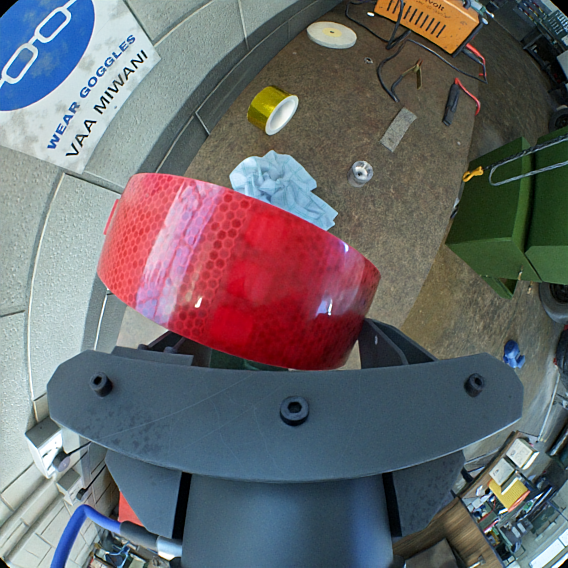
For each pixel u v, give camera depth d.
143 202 0.070
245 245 0.067
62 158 0.158
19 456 0.140
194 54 0.229
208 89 0.332
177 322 0.066
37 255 0.187
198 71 0.270
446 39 0.322
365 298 0.095
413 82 0.423
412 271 0.481
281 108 0.418
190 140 0.402
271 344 0.073
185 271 0.066
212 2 0.147
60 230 0.214
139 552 0.751
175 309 0.066
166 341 0.092
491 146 1.250
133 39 0.120
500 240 0.830
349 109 0.441
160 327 0.497
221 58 0.287
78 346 0.343
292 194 0.414
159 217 0.067
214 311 0.067
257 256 0.068
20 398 0.177
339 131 0.449
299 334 0.076
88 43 0.075
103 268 0.078
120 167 0.271
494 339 1.428
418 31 0.360
